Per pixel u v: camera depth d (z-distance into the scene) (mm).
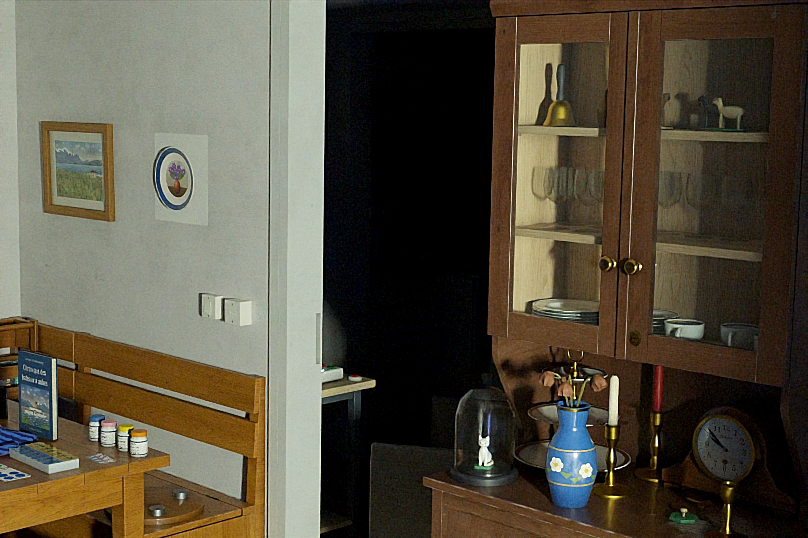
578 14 2673
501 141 2844
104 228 4511
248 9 3869
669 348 2579
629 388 2977
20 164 4883
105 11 4404
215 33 3990
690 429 2870
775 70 2373
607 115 2641
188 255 4176
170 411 4225
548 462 2637
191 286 4177
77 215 4581
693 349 2540
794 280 2399
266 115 3848
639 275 2616
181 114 4145
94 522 3797
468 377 6610
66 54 4598
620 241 2635
